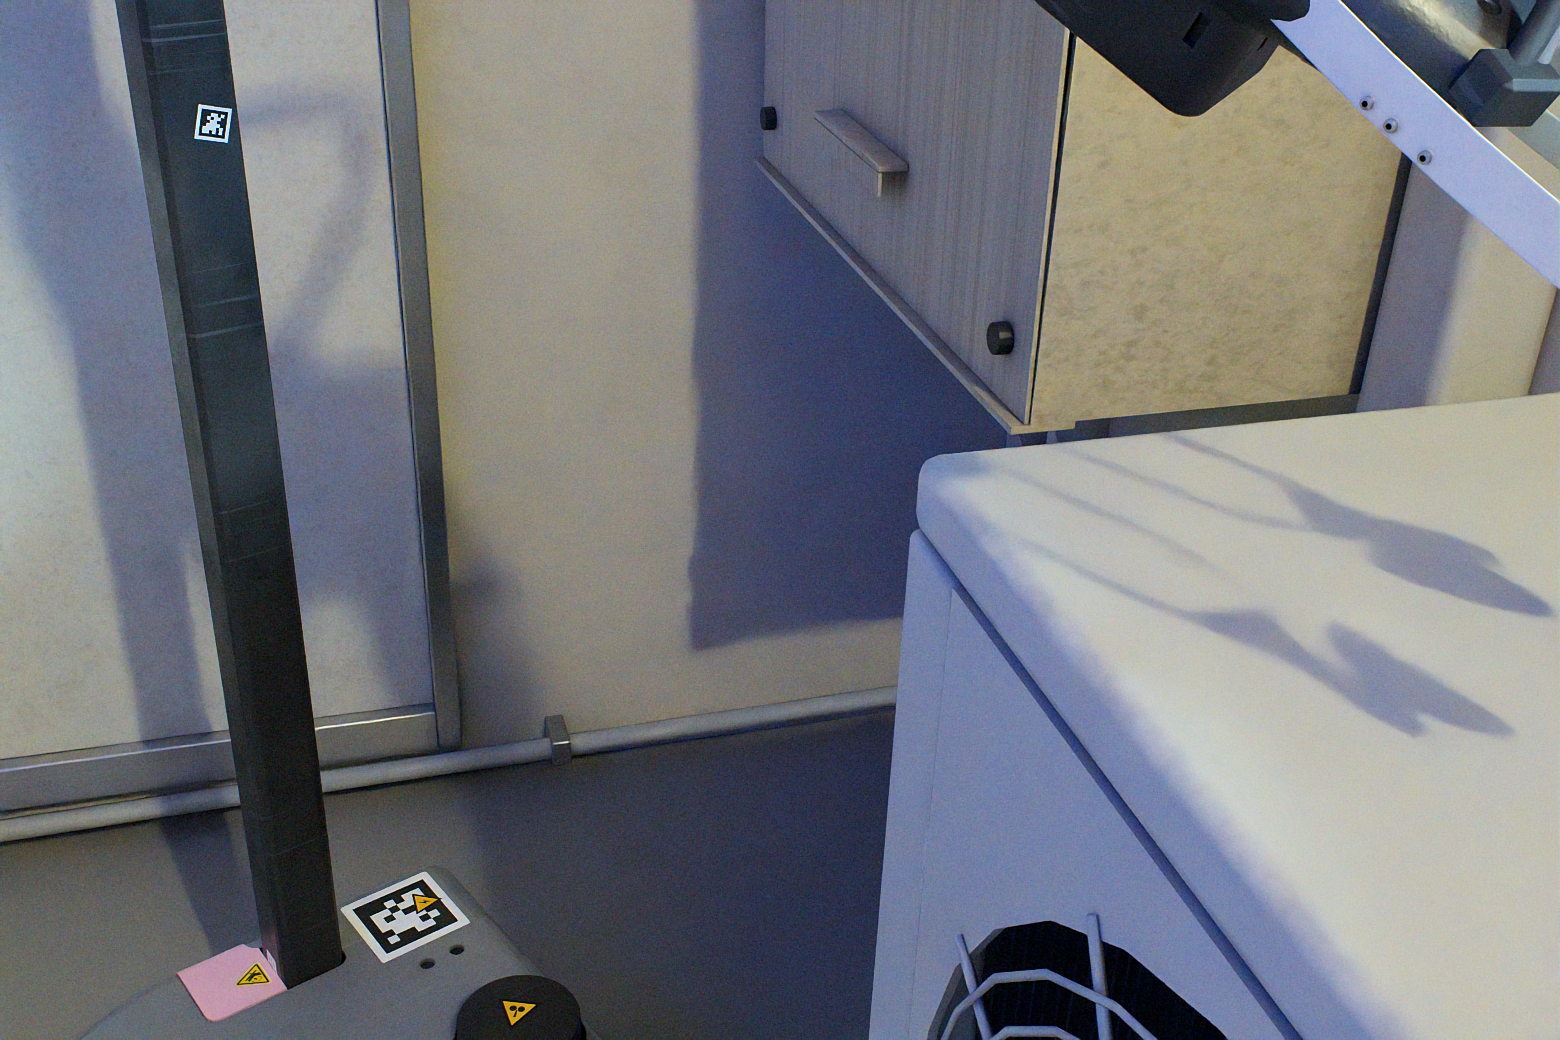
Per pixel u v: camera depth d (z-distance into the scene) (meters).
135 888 1.267
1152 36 0.365
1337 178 0.771
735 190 1.227
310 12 1.081
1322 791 0.395
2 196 1.082
